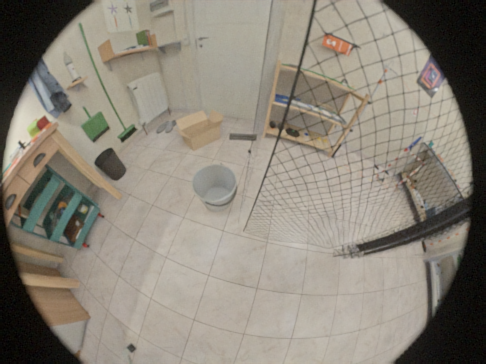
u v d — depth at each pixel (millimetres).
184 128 1201
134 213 828
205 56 1018
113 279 530
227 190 982
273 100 1063
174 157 1177
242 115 1608
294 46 753
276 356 358
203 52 978
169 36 800
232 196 775
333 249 745
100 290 455
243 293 603
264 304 565
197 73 1201
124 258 631
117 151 1083
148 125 1414
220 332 458
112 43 450
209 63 1087
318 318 483
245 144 1324
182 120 1178
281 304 561
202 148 1260
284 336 438
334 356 286
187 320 482
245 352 384
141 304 486
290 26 599
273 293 602
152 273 615
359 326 378
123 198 889
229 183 900
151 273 614
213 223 842
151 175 1042
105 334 277
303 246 768
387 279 534
